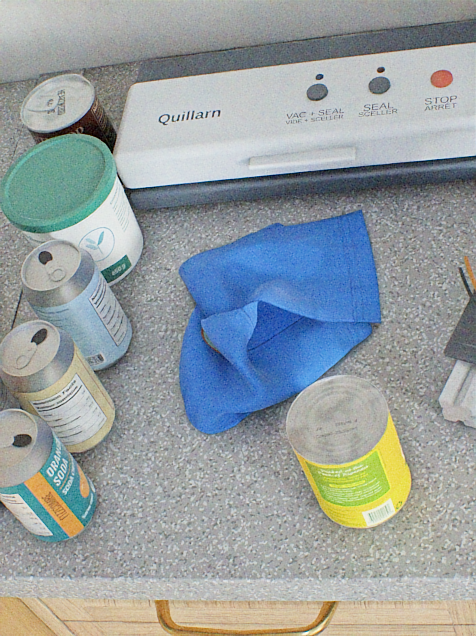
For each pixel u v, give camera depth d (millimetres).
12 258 1240
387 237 1122
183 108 1178
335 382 921
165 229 1205
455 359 1024
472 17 1266
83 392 1019
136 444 1063
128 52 1368
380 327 1065
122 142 1173
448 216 1117
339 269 1111
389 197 1150
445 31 1160
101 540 1015
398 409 1011
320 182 1152
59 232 1105
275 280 1117
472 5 1254
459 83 1097
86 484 1008
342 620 1102
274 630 1044
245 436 1037
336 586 943
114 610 1152
